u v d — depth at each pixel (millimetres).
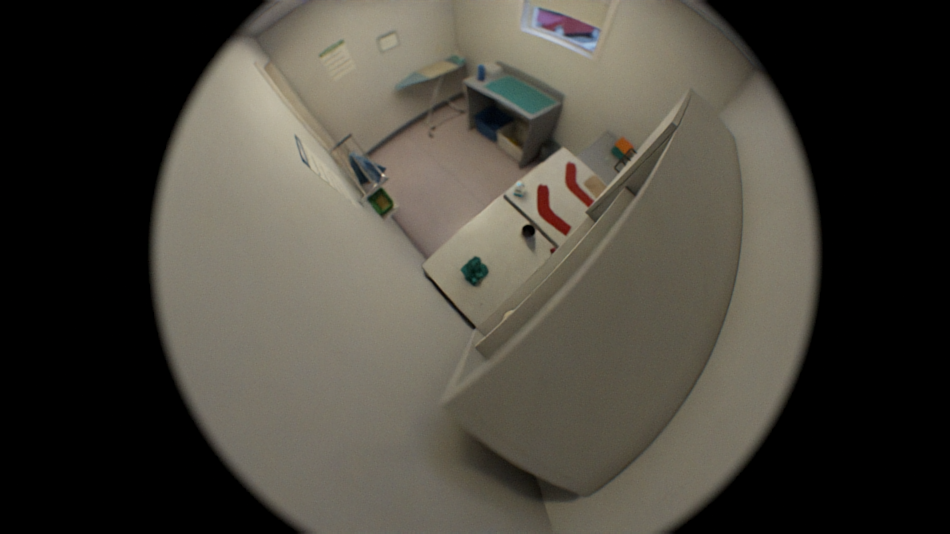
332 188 680
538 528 84
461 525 69
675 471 62
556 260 738
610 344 177
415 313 563
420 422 202
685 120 274
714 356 153
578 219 1286
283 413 68
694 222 209
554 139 2261
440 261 1225
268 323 116
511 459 148
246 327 86
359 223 735
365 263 501
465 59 1966
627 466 130
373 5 725
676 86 692
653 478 79
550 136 2254
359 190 1384
